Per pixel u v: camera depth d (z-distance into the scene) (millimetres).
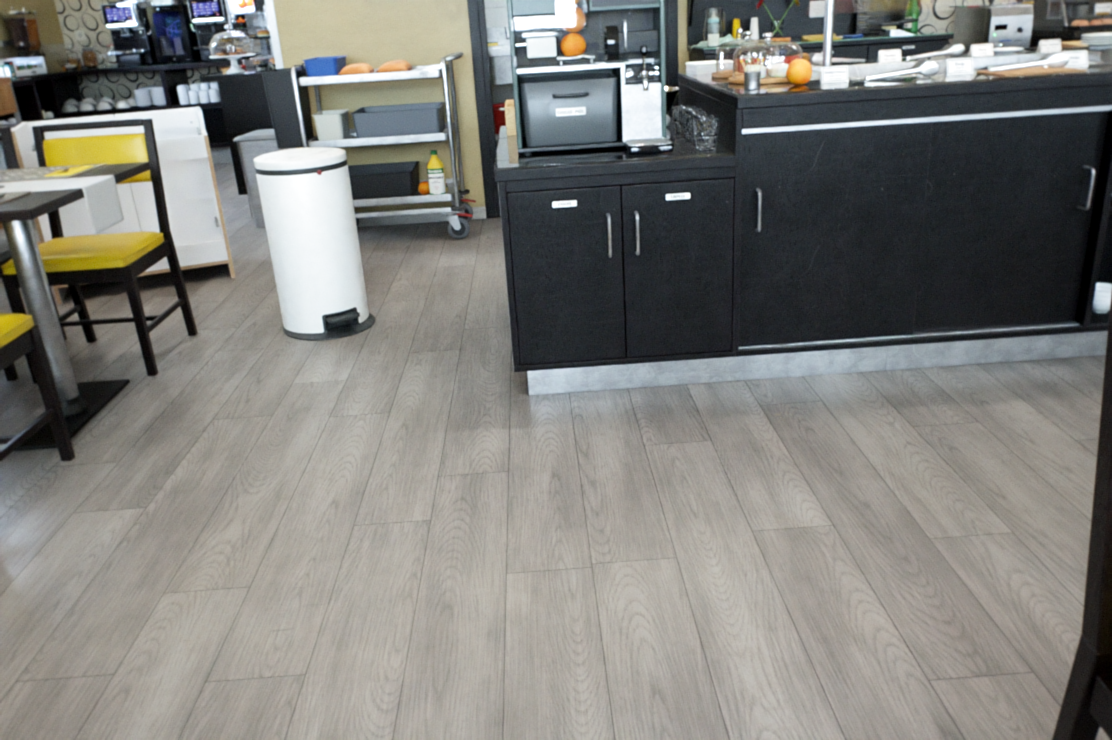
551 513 2200
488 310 3737
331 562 2055
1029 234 2760
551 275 2700
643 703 1584
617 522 2144
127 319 3352
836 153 2623
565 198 2617
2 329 2364
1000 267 2796
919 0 5022
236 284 4348
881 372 2893
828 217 2692
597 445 2527
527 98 2700
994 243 2766
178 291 3547
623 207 2634
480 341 3388
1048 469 2259
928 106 2563
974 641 1684
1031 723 1490
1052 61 2634
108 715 1633
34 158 3976
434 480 2391
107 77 8562
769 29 5080
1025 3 4738
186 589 1989
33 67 7433
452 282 4162
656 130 2741
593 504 2228
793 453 2416
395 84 5132
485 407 2816
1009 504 2118
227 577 2023
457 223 4910
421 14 5002
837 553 1973
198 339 3603
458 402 2865
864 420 2577
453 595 1911
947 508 2117
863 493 2203
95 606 1949
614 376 2872
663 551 2019
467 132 5247
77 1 8309
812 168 2636
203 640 1819
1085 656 1024
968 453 2360
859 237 2719
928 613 1766
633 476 2349
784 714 1540
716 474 2333
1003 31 4660
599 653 1713
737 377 2892
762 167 2629
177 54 8097
